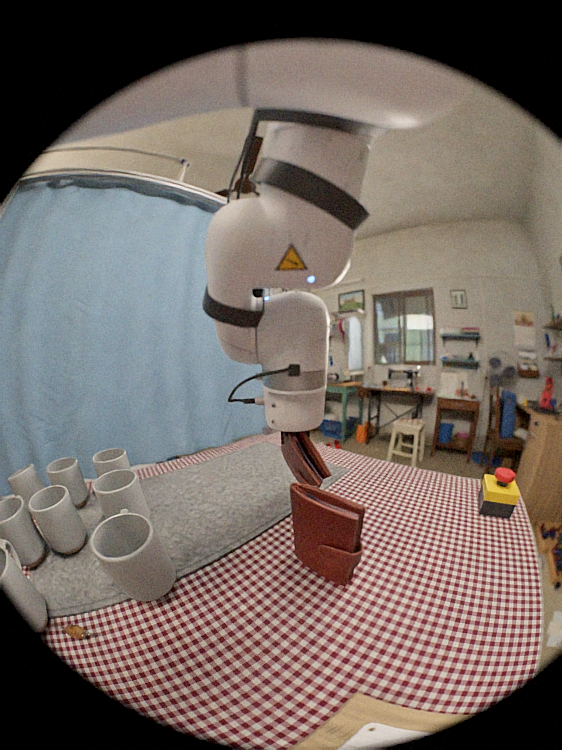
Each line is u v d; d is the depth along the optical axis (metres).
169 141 0.544
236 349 0.191
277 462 0.521
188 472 0.437
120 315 0.367
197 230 0.467
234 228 0.106
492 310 1.705
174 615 0.110
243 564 0.210
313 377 0.213
